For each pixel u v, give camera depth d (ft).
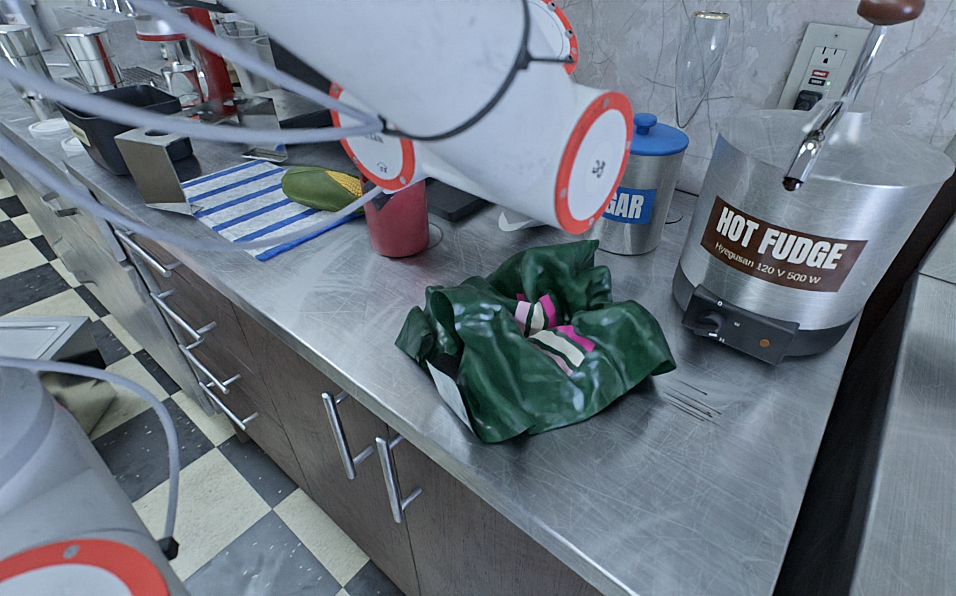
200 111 2.435
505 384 1.404
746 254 1.450
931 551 1.137
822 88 2.013
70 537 0.744
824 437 2.221
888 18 1.179
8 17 5.199
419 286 1.913
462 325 1.413
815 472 2.042
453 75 0.563
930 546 1.146
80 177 2.719
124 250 3.638
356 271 1.985
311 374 2.194
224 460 4.590
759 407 1.466
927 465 1.318
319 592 3.713
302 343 1.654
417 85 0.557
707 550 1.129
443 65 0.545
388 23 0.474
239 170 2.709
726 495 1.239
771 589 1.067
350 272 1.979
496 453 1.323
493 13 0.552
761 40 2.082
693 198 2.564
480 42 0.554
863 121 1.324
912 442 1.376
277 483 4.415
